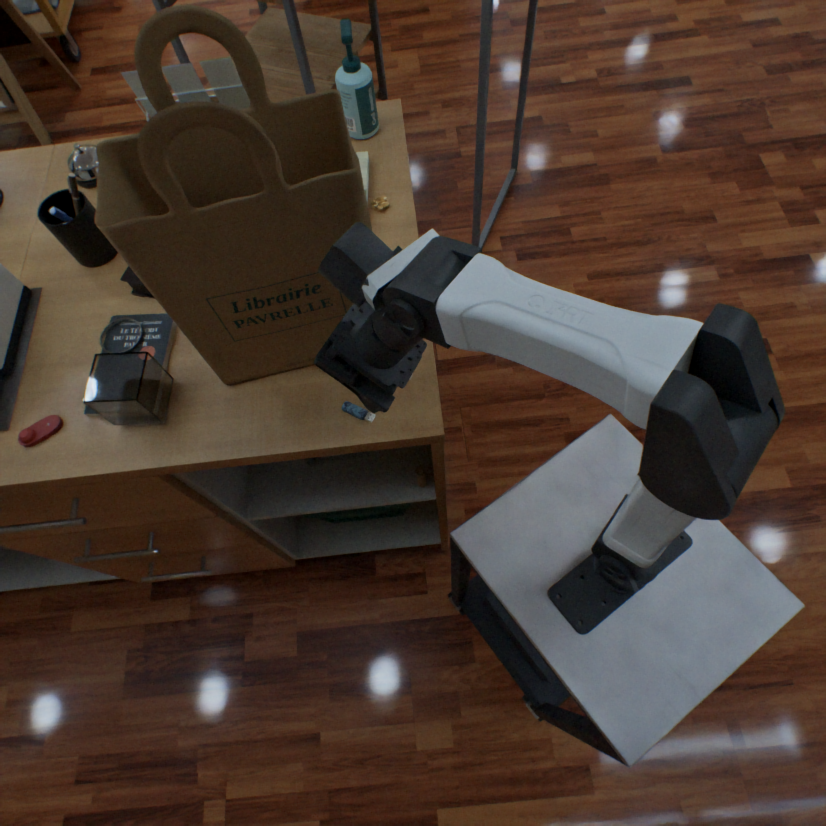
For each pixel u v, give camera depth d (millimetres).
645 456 375
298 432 788
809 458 1647
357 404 800
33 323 906
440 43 2611
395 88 2499
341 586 1593
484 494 1676
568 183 2179
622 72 2430
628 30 2548
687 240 2019
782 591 698
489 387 1827
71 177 858
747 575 709
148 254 573
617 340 359
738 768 1341
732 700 1402
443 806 1353
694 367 372
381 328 538
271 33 1945
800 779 1323
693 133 2243
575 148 2257
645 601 705
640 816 1316
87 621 1605
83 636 1588
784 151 2165
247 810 1380
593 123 2310
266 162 506
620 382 357
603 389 380
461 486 1692
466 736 1412
